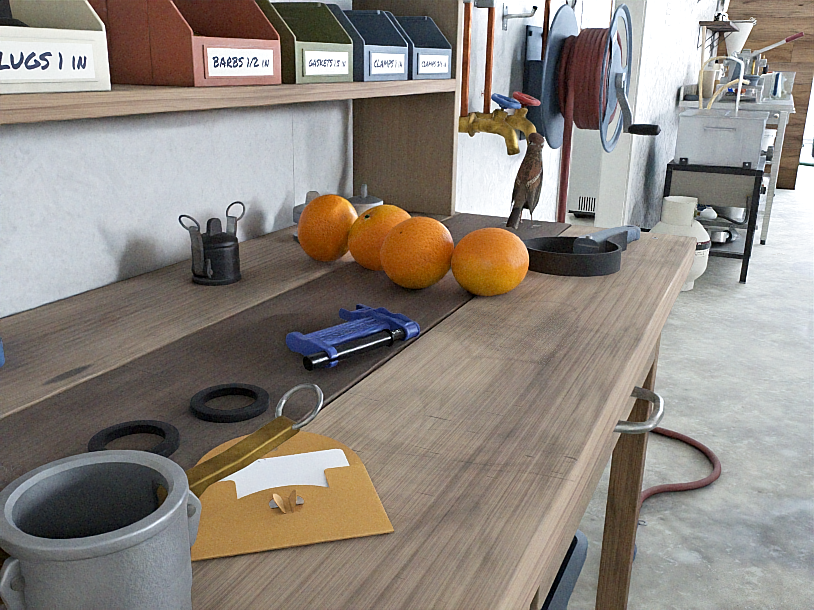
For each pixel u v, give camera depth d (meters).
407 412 0.536
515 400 0.558
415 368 0.612
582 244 0.958
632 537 1.199
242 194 1.017
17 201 0.713
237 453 0.331
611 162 3.719
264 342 0.661
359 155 1.249
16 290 0.726
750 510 2.030
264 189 1.060
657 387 2.791
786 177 7.340
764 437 2.431
